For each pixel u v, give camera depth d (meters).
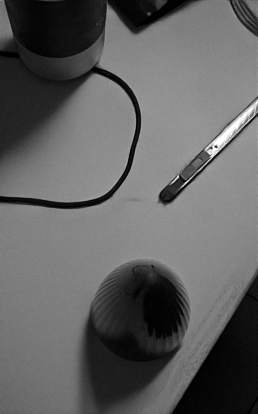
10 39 0.733
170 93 0.721
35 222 0.682
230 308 0.665
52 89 0.719
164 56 0.732
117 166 0.699
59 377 0.644
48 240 0.678
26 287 0.665
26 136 0.705
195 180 0.698
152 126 0.711
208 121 0.715
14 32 0.669
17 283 0.666
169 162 0.702
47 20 0.614
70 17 0.614
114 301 0.577
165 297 0.556
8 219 0.682
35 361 0.647
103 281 0.629
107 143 0.705
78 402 0.638
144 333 0.586
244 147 0.708
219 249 0.680
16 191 0.689
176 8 0.748
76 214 0.685
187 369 0.649
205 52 0.735
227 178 0.699
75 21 0.623
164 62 0.731
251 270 0.675
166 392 0.643
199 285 0.670
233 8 0.748
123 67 0.728
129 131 0.709
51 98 0.716
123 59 0.730
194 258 0.677
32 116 0.711
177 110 0.717
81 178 0.695
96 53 0.701
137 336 0.591
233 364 1.546
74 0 0.594
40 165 0.697
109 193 0.687
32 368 0.645
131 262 0.584
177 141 0.708
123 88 0.721
